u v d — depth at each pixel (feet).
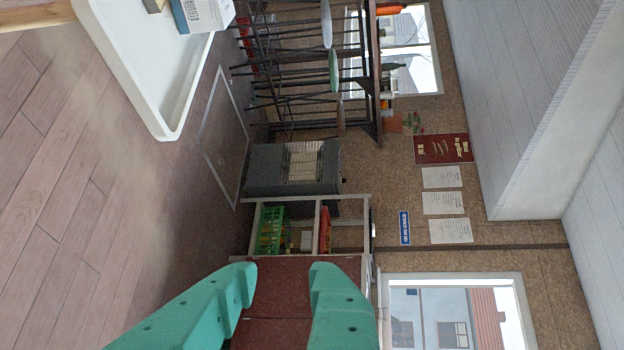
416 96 13.636
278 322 8.389
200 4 2.147
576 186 9.332
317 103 12.795
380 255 10.581
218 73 9.642
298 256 9.181
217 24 2.202
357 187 11.919
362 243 10.862
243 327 8.447
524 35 8.776
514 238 10.245
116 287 5.716
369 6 9.098
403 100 13.627
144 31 1.926
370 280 10.054
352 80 11.738
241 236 10.704
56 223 4.720
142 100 1.840
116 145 5.858
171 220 7.271
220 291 0.333
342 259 8.964
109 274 5.585
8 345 4.035
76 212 5.038
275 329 8.315
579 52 6.734
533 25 8.359
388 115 11.737
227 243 9.754
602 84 7.175
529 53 8.514
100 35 1.592
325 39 9.530
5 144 4.112
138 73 1.865
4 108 4.116
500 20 10.177
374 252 10.657
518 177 9.245
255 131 12.258
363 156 12.541
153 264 6.650
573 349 8.604
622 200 7.536
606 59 6.791
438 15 15.972
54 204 4.703
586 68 6.955
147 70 1.939
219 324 0.337
